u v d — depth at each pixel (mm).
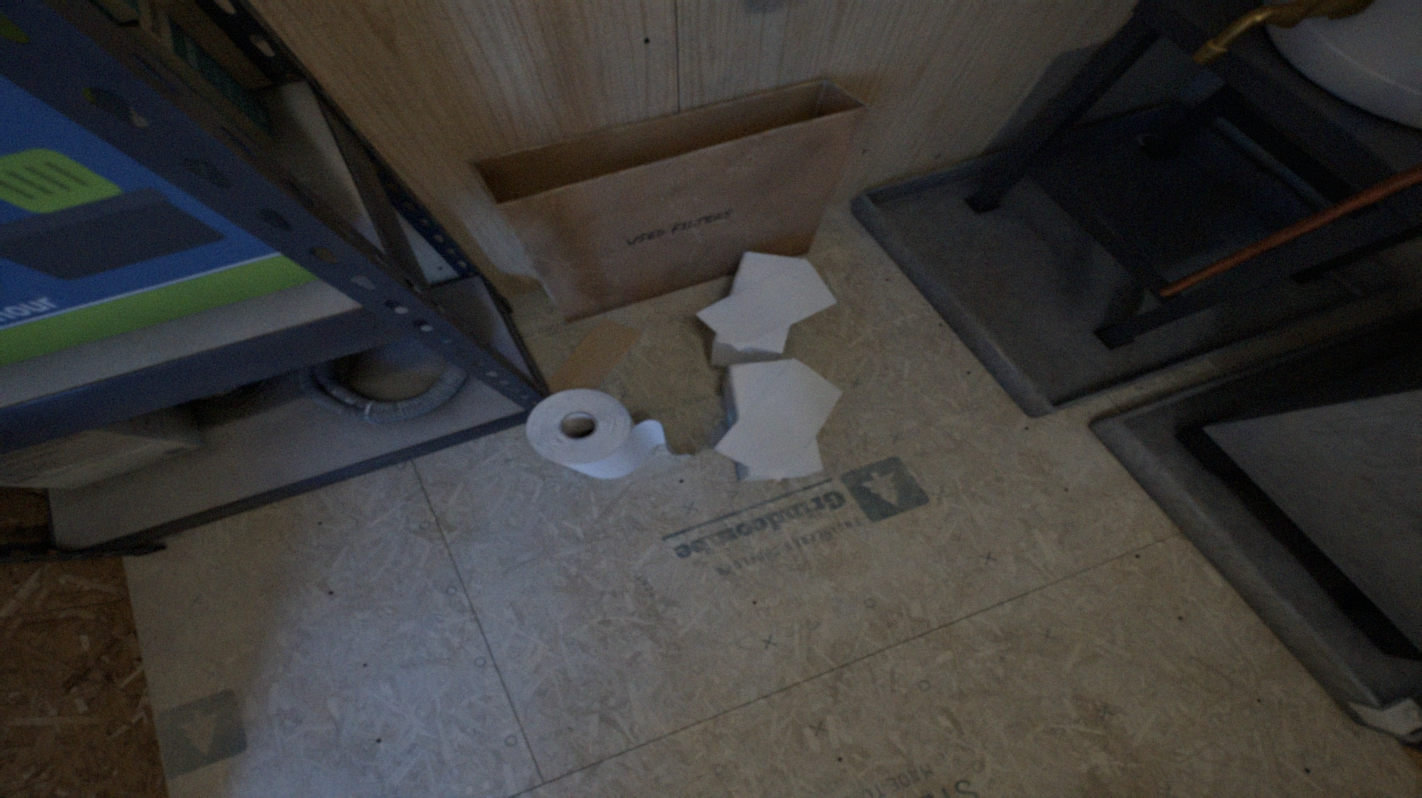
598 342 904
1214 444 788
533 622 753
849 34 622
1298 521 720
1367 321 920
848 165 897
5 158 235
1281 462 700
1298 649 718
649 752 696
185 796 681
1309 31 536
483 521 804
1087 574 773
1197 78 1007
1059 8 699
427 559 785
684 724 707
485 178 631
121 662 712
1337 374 879
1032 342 903
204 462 720
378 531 799
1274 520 795
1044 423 856
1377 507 629
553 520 804
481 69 511
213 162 229
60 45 172
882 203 1007
